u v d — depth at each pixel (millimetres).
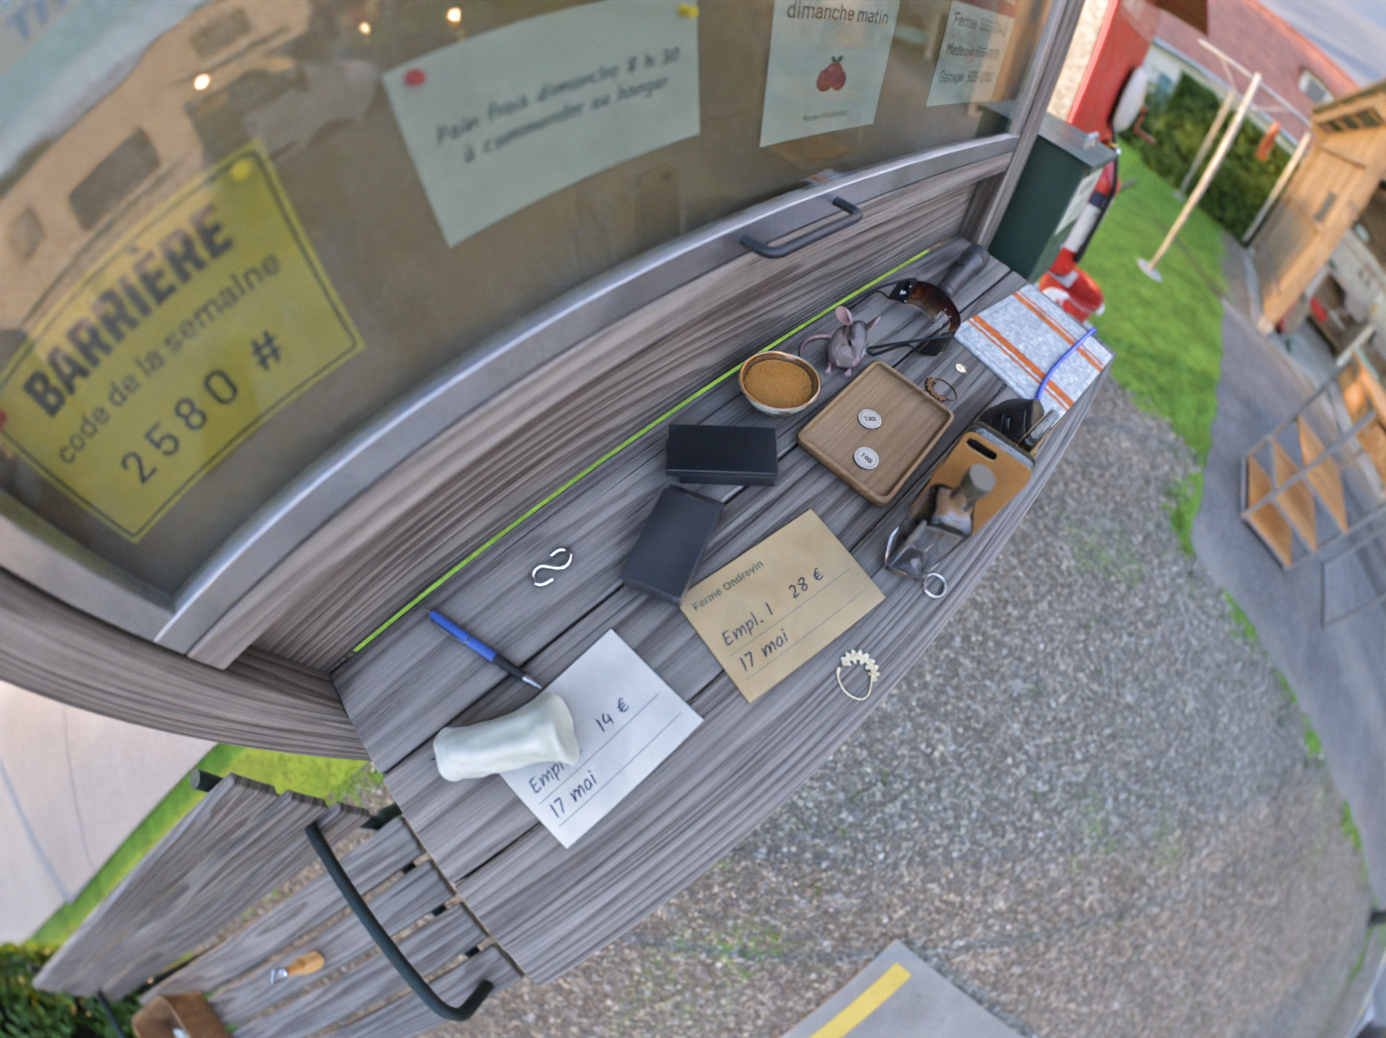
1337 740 933
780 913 995
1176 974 685
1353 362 832
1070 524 1497
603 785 373
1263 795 938
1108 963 791
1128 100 821
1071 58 637
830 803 1128
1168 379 1904
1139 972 739
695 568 445
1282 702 1102
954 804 1109
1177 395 1854
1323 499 1056
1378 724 869
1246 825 901
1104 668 1259
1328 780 855
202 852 375
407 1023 497
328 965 527
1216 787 1007
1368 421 721
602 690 410
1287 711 1078
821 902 1006
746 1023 842
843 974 903
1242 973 558
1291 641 1222
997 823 1073
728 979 908
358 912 478
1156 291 2323
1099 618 1320
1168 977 690
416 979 445
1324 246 1415
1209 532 1486
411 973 448
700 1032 829
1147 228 2852
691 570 436
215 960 452
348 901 484
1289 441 1804
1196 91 2647
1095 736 1161
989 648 1308
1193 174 3522
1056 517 1509
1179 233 2994
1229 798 974
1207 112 2732
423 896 633
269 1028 402
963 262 652
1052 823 1053
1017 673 1270
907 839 1073
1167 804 1019
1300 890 642
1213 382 1949
